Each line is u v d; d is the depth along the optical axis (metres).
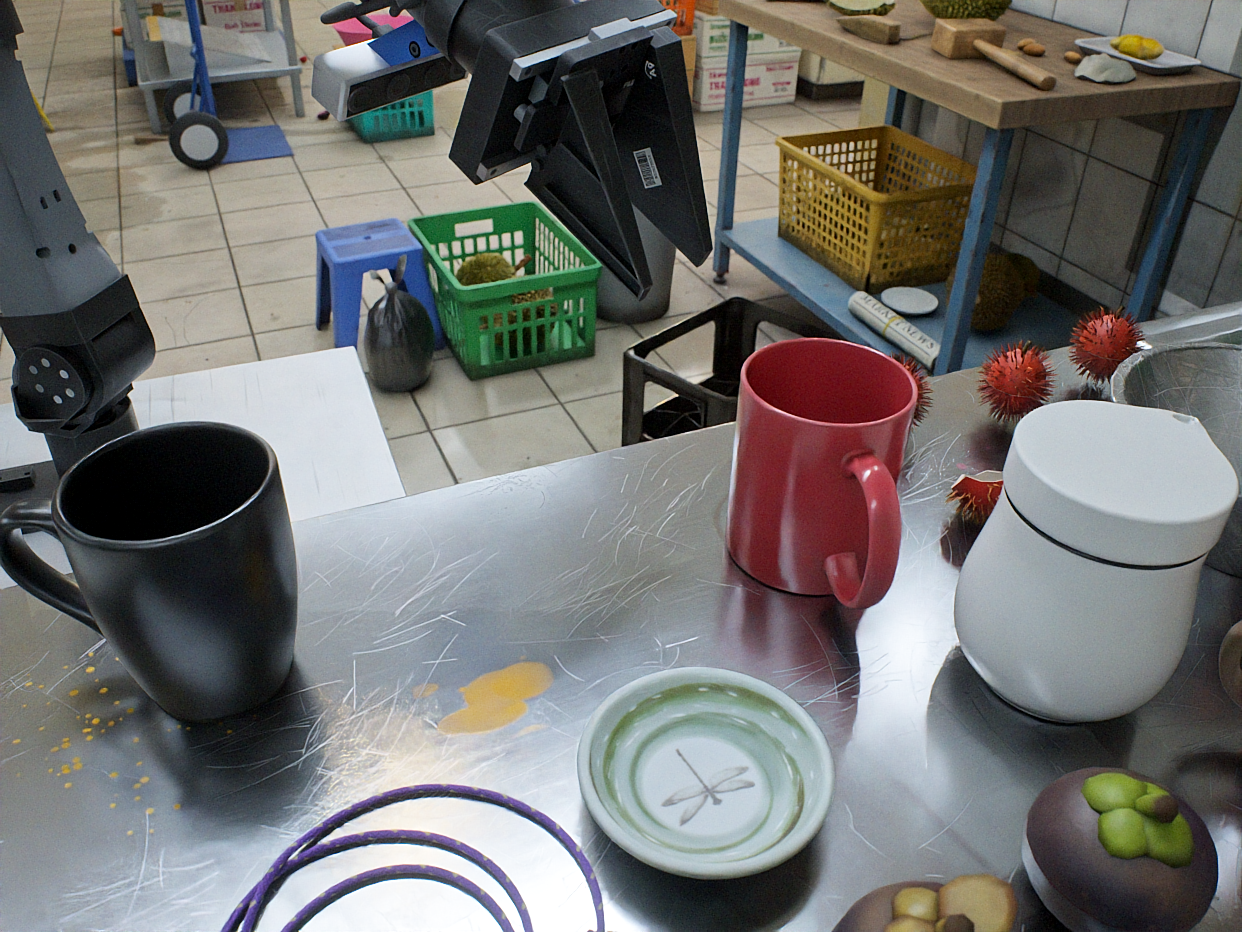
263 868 0.361
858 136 2.636
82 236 0.622
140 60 3.723
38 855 0.362
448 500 0.545
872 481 0.423
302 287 2.750
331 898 0.352
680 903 0.354
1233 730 0.420
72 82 4.537
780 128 4.034
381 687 0.435
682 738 0.404
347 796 0.388
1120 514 0.352
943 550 0.517
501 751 0.408
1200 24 1.912
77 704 0.422
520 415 2.231
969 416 0.625
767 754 0.397
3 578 0.644
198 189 3.373
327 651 0.451
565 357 2.422
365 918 0.346
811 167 2.438
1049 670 0.392
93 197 3.309
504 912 0.346
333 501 0.719
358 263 2.286
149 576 0.355
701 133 3.956
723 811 0.376
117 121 4.026
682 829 0.369
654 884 0.360
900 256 2.357
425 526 0.526
